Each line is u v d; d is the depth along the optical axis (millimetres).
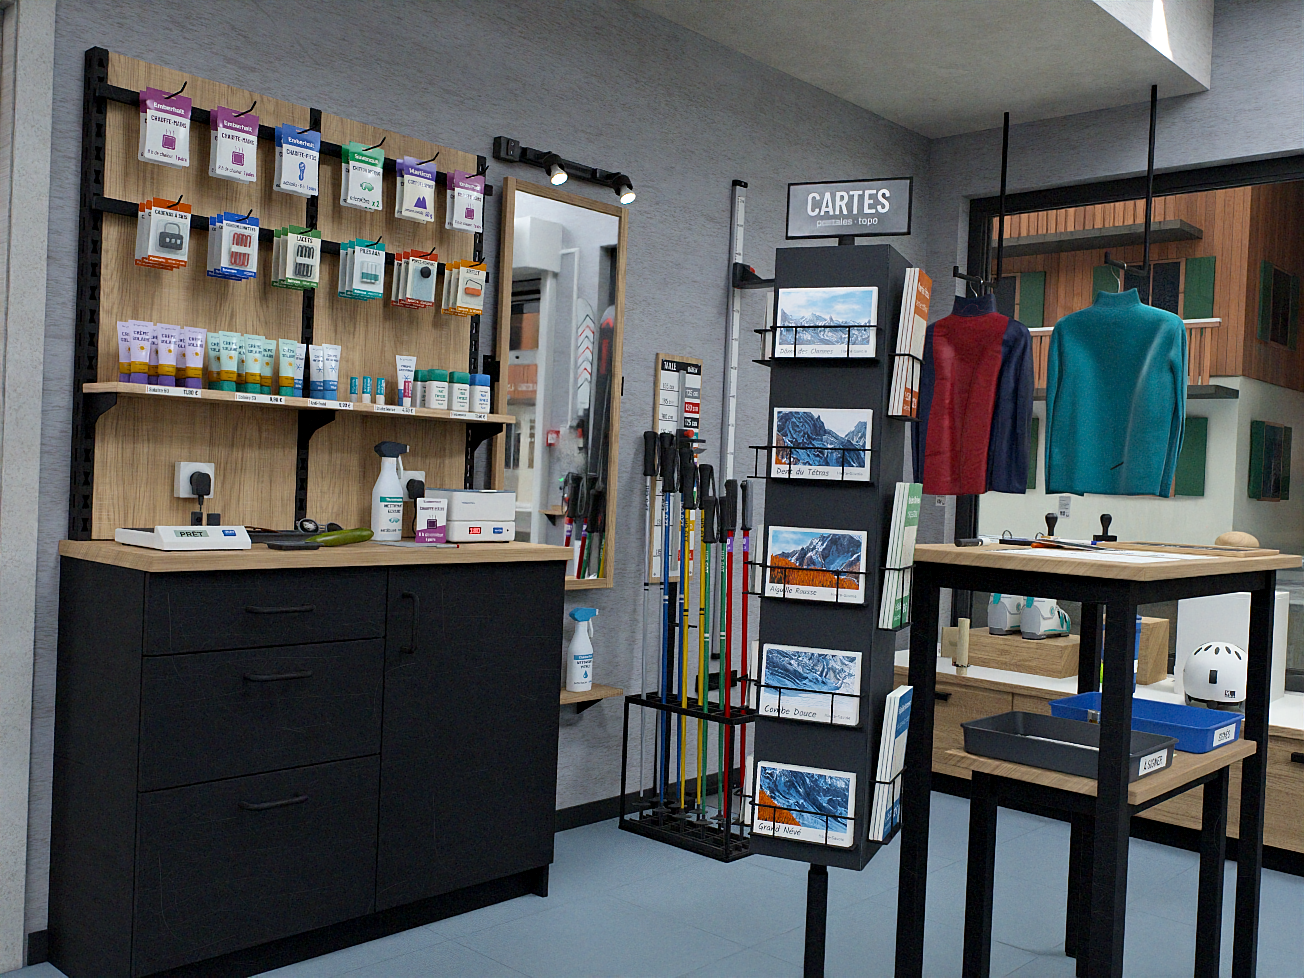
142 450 2710
